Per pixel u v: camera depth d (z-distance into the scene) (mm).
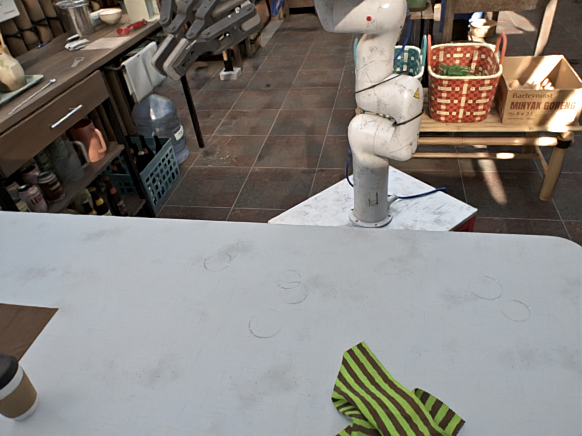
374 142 1026
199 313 795
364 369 671
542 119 1862
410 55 2184
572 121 1840
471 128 1915
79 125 1866
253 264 883
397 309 758
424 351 687
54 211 1610
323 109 3139
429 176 2336
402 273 823
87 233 1023
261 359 705
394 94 939
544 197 2069
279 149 2735
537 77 2134
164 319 792
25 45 2034
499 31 4125
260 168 2576
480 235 884
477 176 2292
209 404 652
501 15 4526
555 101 1805
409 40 3726
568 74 1961
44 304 853
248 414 634
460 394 626
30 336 790
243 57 4273
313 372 677
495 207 2076
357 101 1017
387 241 898
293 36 4674
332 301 786
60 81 1600
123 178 2196
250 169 2578
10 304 860
